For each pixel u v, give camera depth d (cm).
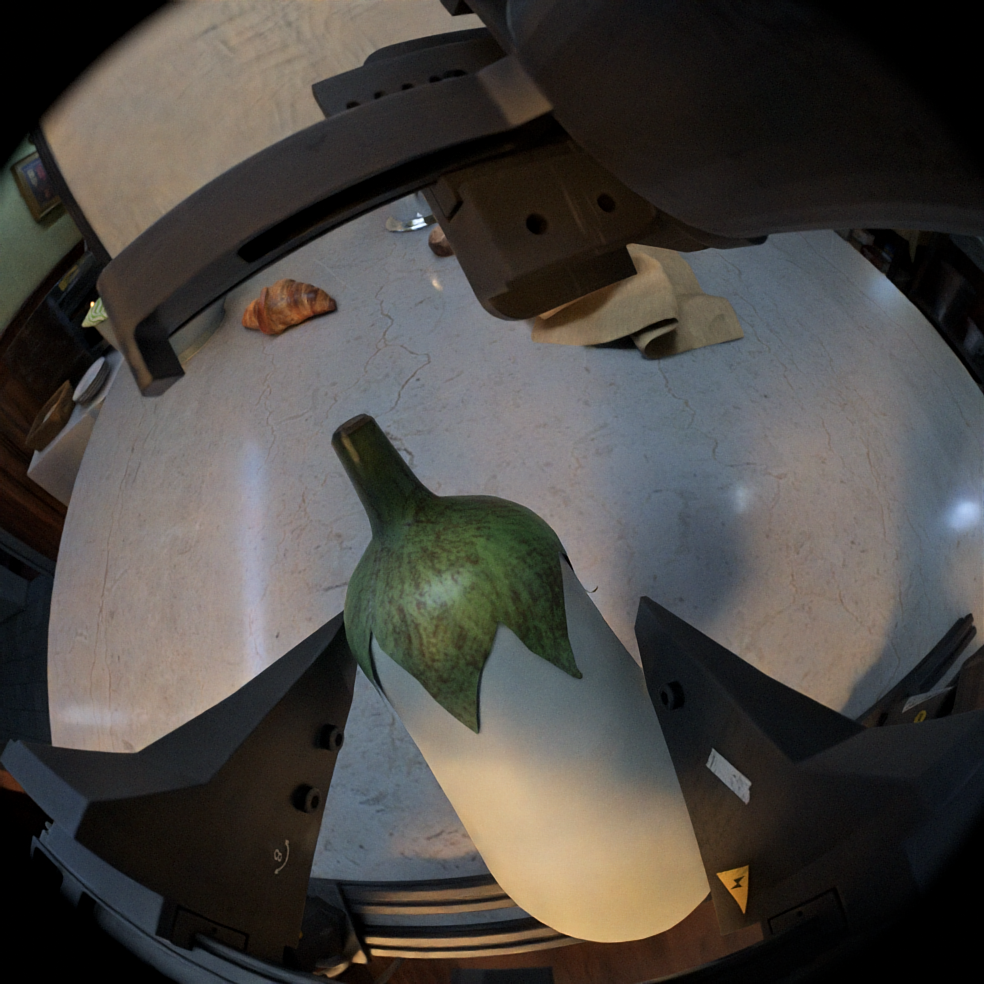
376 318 41.8
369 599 7.1
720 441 28.2
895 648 18.0
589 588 25.0
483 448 31.1
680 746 6.8
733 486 26.4
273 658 25.7
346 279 48.0
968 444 22.6
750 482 26.3
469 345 36.9
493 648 6.6
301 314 42.7
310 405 37.0
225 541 31.2
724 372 31.2
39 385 79.6
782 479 25.9
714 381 30.9
